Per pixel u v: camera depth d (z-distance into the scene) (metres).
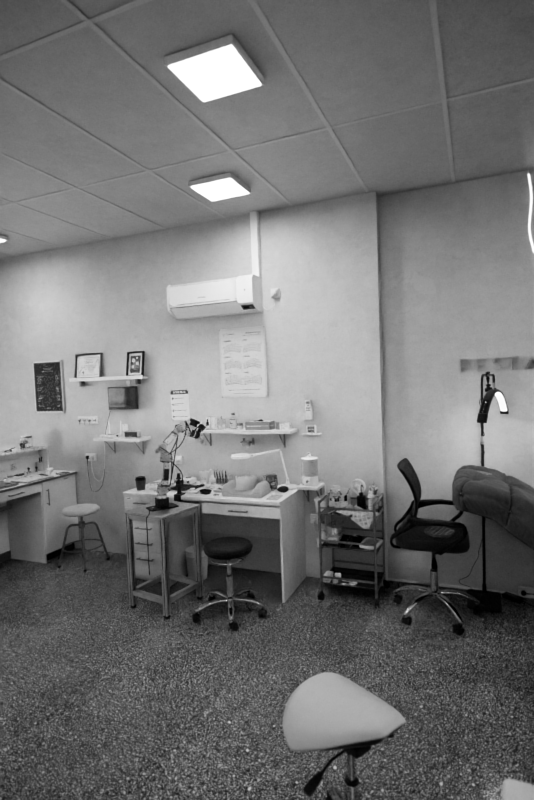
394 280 3.832
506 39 2.076
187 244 4.372
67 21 1.878
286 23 1.932
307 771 2.097
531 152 3.168
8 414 5.363
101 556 4.834
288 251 4.019
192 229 4.343
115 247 4.670
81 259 4.835
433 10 1.888
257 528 4.294
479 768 2.077
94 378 4.766
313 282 3.957
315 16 1.900
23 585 4.196
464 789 1.976
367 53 2.130
